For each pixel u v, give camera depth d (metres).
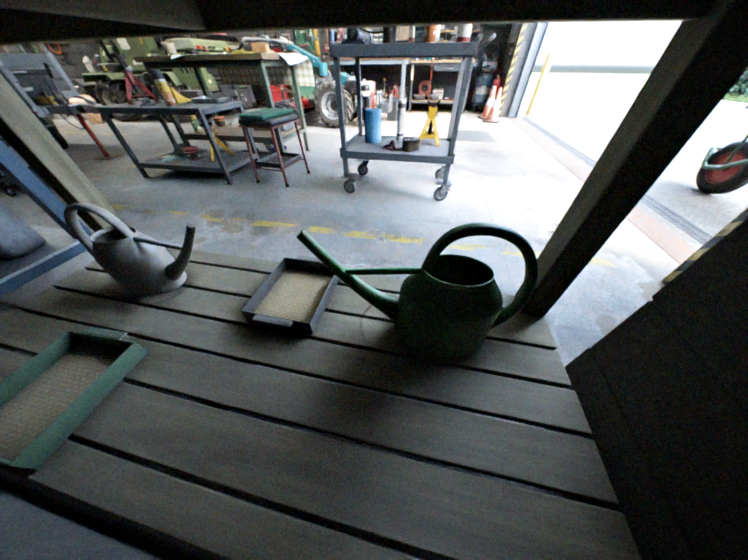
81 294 0.663
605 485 0.356
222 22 0.358
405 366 0.501
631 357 0.472
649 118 0.317
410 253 1.191
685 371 0.378
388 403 0.447
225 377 0.485
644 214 1.484
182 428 0.416
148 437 0.406
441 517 0.333
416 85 4.797
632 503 0.427
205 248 1.234
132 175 2.075
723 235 0.835
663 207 1.564
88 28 0.400
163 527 0.325
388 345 0.539
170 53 1.827
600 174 0.394
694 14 0.264
